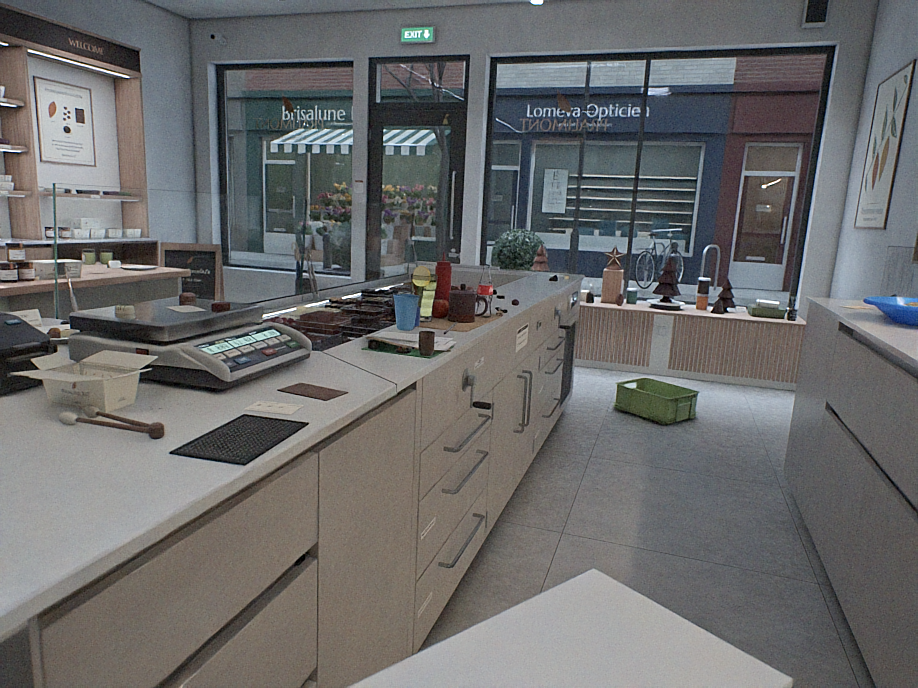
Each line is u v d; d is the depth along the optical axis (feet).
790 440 9.956
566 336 12.061
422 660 2.074
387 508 4.535
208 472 2.782
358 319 8.024
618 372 17.490
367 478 4.158
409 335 5.974
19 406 3.527
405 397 4.636
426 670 2.030
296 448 3.193
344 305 9.837
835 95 16.427
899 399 5.682
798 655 6.305
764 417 14.018
